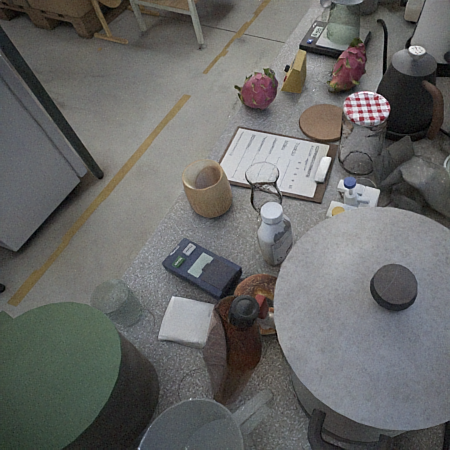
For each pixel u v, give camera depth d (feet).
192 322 1.942
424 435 1.701
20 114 4.916
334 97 3.004
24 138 5.057
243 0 9.768
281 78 3.124
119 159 6.606
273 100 2.805
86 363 1.296
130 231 5.789
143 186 6.283
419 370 0.954
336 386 0.944
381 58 3.314
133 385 1.458
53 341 1.333
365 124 2.143
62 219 5.883
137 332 1.929
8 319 1.404
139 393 1.523
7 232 5.200
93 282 5.307
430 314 1.025
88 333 1.360
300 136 2.749
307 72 3.178
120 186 6.272
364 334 0.991
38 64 8.068
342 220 1.227
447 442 1.663
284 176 2.513
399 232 1.188
